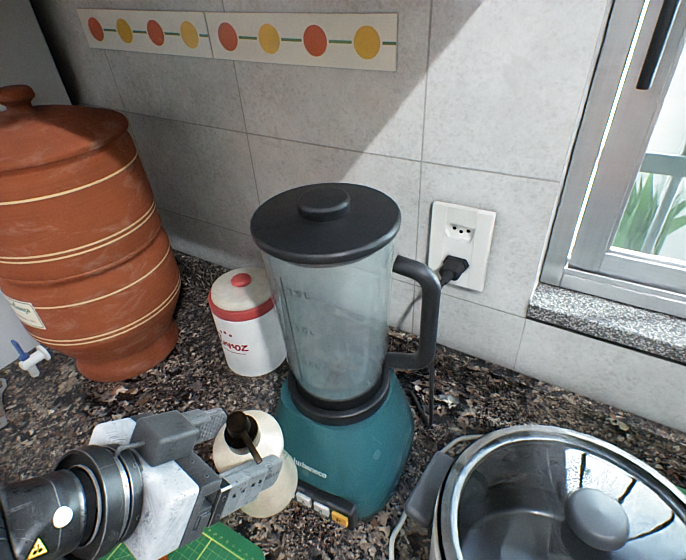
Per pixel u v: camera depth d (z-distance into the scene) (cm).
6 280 63.9
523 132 49.5
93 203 60.6
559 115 46.9
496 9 45.1
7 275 63.3
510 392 67.3
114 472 29.3
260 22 59.7
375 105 57.1
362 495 54.0
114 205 63.0
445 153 55.5
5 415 75.0
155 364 81.6
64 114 61.8
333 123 61.9
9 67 77.7
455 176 56.3
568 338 59.9
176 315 93.5
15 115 60.3
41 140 56.7
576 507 35.3
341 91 58.7
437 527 40.3
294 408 54.8
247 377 78.4
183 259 98.2
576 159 52.5
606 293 58.8
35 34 79.7
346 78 57.4
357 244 38.7
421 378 75.8
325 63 57.7
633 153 50.1
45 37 86.5
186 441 33.7
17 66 78.6
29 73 80.3
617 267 57.3
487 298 63.3
